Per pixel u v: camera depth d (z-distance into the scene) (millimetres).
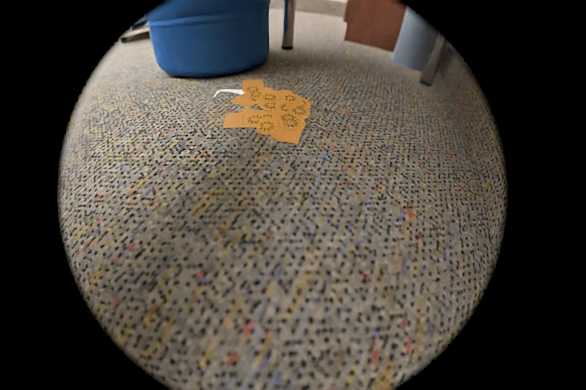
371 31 726
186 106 390
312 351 158
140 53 646
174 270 195
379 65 612
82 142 317
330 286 193
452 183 290
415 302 184
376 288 193
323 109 401
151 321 164
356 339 164
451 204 264
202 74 460
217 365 148
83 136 329
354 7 683
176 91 433
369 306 182
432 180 291
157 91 434
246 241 219
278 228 231
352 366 151
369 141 342
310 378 145
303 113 383
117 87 458
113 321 158
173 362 145
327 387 140
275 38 749
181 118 363
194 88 442
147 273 191
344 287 193
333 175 287
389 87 500
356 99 438
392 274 202
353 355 156
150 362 141
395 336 165
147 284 184
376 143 340
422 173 300
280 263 206
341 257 212
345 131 356
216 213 239
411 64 611
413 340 162
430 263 210
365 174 291
